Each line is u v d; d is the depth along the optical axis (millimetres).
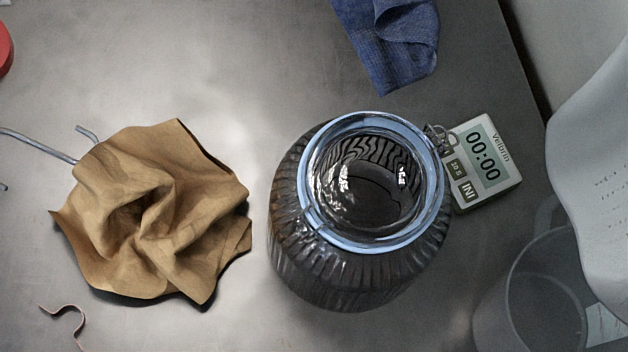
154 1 1036
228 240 997
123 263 979
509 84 1027
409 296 1006
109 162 960
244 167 1019
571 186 783
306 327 1004
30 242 1012
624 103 664
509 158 998
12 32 1033
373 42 1030
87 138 1022
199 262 983
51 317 1005
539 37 1023
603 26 888
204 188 997
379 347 1002
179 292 1007
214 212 966
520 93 1026
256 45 1031
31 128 1023
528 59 1067
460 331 1003
